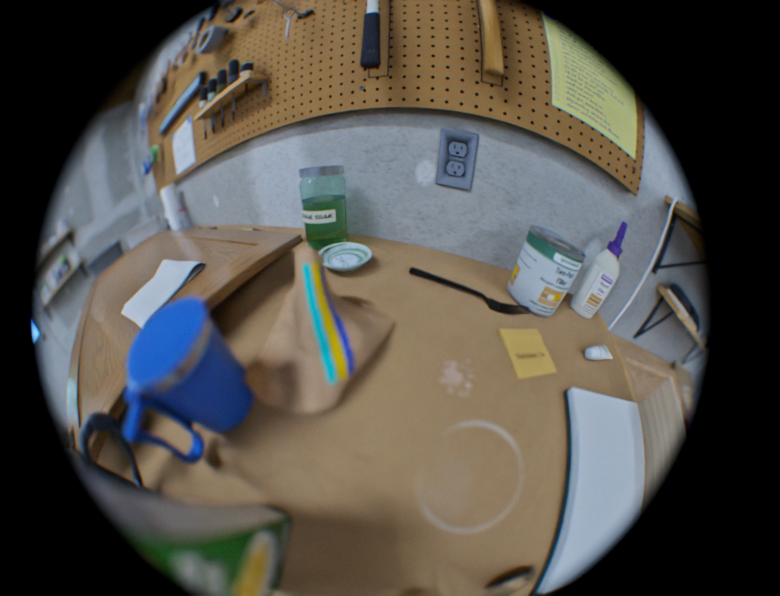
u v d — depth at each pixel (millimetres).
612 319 272
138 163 618
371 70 188
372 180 369
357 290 295
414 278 323
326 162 372
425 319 252
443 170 300
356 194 403
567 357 192
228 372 124
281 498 97
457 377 186
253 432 137
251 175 452
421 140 280
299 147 361
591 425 102
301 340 171
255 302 272
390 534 81
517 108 153
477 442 134
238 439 129
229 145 372
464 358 205
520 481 97
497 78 128
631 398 104
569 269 190
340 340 168
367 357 186
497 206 303
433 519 88
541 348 206
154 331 89
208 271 249
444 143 265
